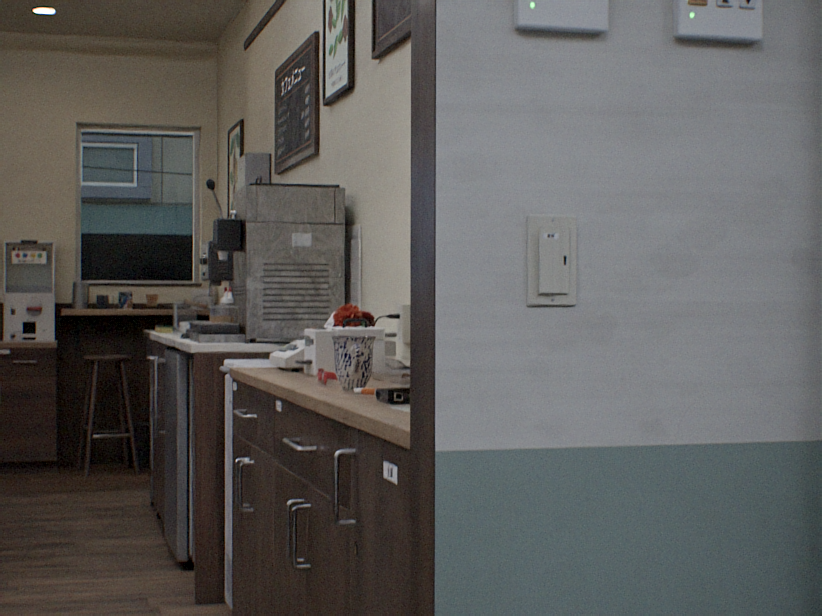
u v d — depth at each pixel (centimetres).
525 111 180.6
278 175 658.4
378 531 228.9
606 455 183.9
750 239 189.3
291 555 309.5
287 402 314.6
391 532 220.4
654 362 185.7
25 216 862.4
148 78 881.7
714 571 188.2
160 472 610.3
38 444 823.8
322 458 275.0
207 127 891.7
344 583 254.8
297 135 595.4
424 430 182.0
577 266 182.7
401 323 421.6
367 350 299.1
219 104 881.3
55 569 530.7
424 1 182.2
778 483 190.6
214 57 892.6
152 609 462.2
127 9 792.2
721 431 188.3
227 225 492.3
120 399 847.2
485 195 179.3
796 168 191.1
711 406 187.9
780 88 190.4
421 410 183.5
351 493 249.1
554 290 180.5
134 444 827.0
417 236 185.5
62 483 783.5
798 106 191.1
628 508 184.8
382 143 456.0
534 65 180.9
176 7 786.8
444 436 178.0
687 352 186.9
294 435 305.8
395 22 433.4
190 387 528.7
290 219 488.1
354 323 386.5
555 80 181.7
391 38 434.5
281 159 635.5
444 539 178.1
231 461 446.3
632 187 184.7
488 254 179.4
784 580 191.0
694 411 187.3
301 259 489.2
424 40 182.2
